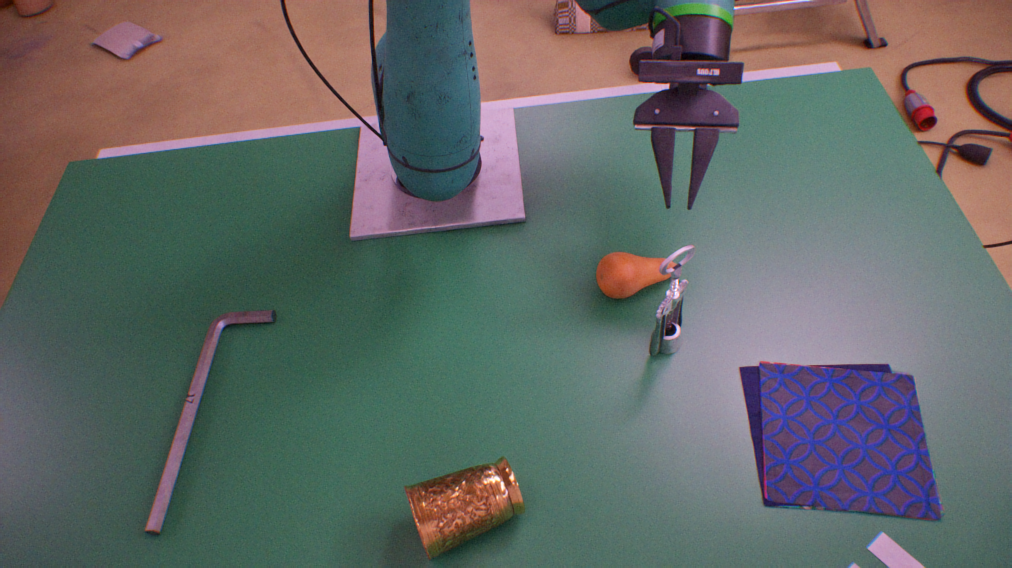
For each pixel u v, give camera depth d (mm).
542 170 1234
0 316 1150
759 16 2714
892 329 974
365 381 1006
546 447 918
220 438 972
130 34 3021
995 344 944
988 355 935
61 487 949
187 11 3165
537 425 938
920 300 998
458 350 1023
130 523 908
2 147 2679
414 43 811
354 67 2765
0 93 2912
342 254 1159
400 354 1028
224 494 921
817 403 913
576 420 937
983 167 2130
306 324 1078
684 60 940
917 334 965
